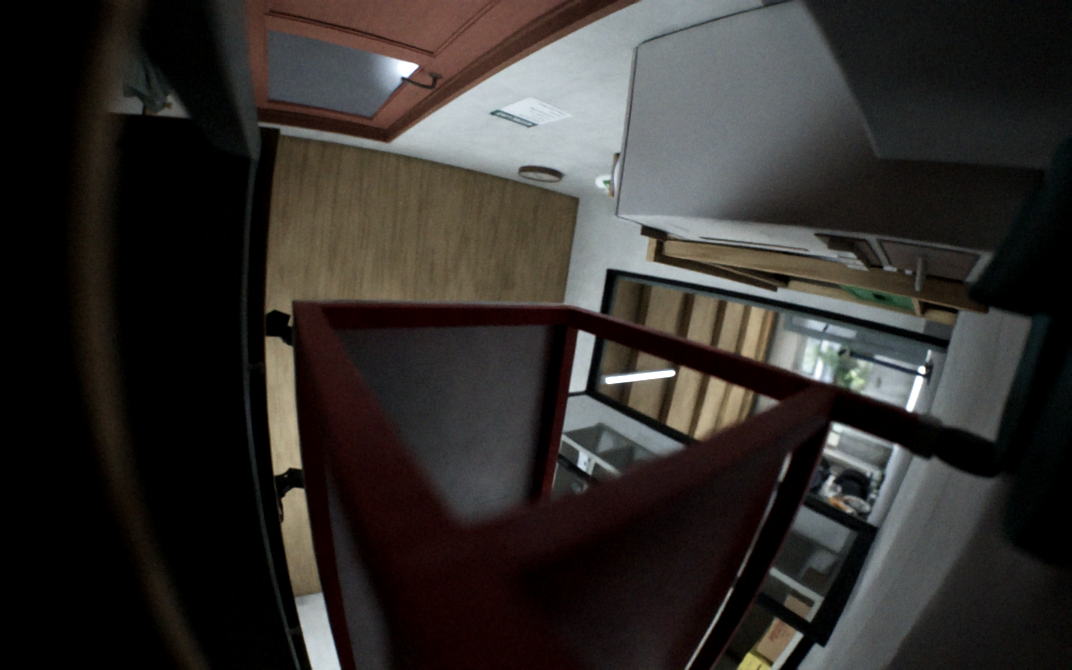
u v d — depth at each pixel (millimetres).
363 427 178
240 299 436
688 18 581
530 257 2816
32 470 55
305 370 277
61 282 55
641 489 156
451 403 635
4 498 51
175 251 376
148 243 354
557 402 726
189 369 415
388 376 562
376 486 135
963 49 138
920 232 349
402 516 121
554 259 2941
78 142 51
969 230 298
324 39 895
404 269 2326
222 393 446
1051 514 82
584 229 2892
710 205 610
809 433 284
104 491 67
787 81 471
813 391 330
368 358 538
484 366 653
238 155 372
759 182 533
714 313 5039
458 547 111
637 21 631
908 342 1297
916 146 279
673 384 4703
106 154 62
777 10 458
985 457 203
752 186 544
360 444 162
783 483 380
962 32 127
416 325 535
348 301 504
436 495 136
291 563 2317
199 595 465
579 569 125
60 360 58
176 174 354
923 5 125
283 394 2083
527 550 116
